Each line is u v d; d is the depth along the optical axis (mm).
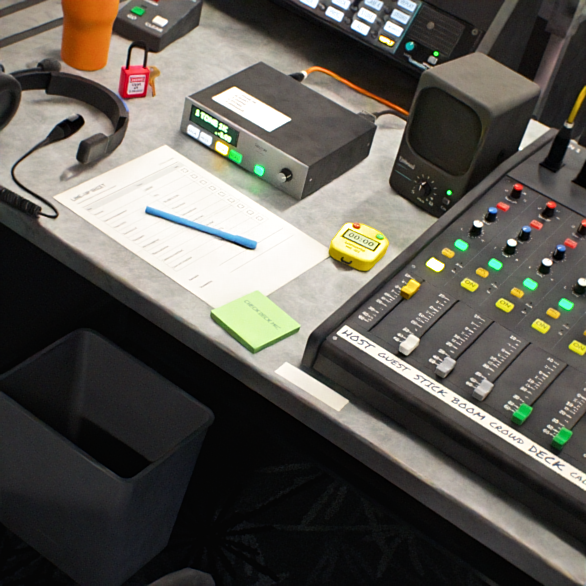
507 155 1786
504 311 1543
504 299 1557
